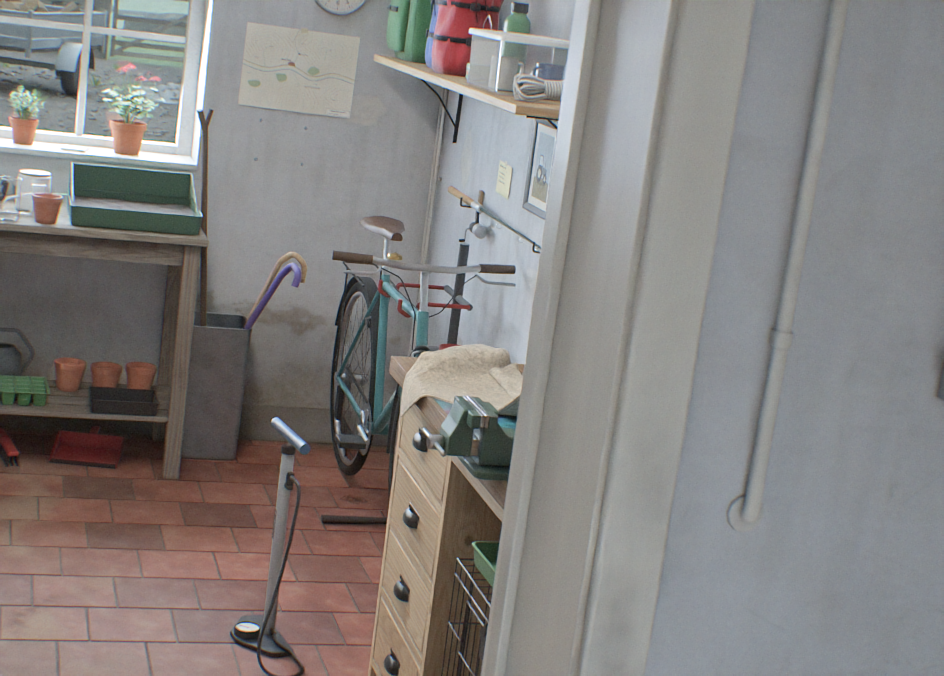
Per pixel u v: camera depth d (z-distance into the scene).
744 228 1.452
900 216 1.488
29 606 4.474
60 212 5.668
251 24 5.928
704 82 1.390
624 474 1.458
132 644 4.318
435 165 6.116
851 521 1.550
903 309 1.512
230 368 5.905
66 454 5.807
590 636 1.489
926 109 1.469
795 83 1.431
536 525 1.624
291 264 5.741
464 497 3.659
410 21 5.633
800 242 1.444
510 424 3.579
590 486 1.488
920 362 1.529
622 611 1.490
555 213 1.596
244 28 5.927
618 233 1.463
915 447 1.549
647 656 1.509
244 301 6.167
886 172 1.474
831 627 1.572
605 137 1.511
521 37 4.473
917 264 1.505
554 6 5.000
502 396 3.799
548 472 1.601
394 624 4.015
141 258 5.508
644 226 1.424
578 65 1.561
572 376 1.553
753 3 1.385
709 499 1.506
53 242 5.422
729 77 1.394
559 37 4.930
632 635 1.499
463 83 4.846
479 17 5.151
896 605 1.585
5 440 5.706
